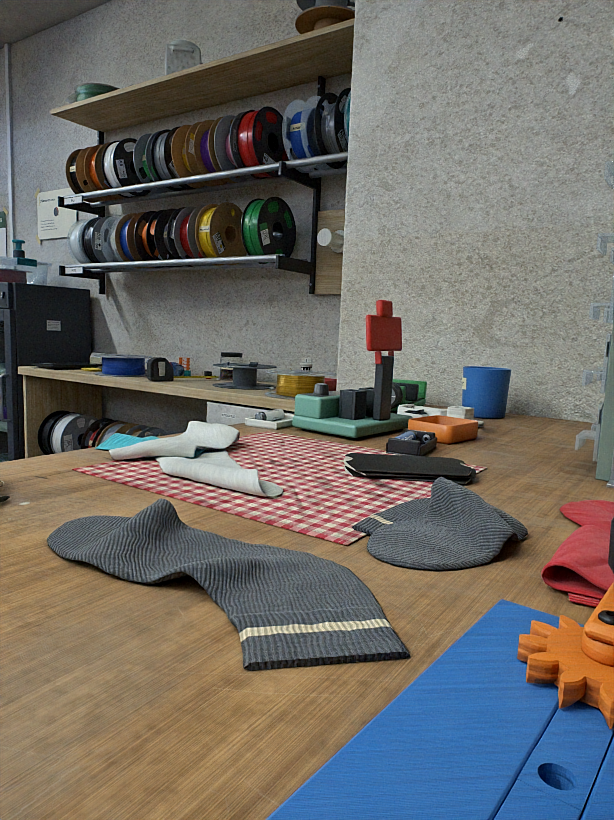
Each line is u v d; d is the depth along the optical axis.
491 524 0.330
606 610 0.174
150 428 2.045
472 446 0.654
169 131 2.016
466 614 0.257
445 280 1.022
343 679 0.205
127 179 2.132
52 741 0.169
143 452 0.509
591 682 0.161
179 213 1.947
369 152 1.081
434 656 0.222
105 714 0.182
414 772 0.136
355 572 0.297
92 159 2.173
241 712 0.185
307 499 0.418
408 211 1.049
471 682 0.172
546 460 0.595
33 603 0.251
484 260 0.981
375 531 0.344
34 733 0.172
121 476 0.459
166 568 0.284
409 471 0.483
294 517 0.376
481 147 0.967
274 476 0.479
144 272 2.368
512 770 0.138
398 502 0.420
